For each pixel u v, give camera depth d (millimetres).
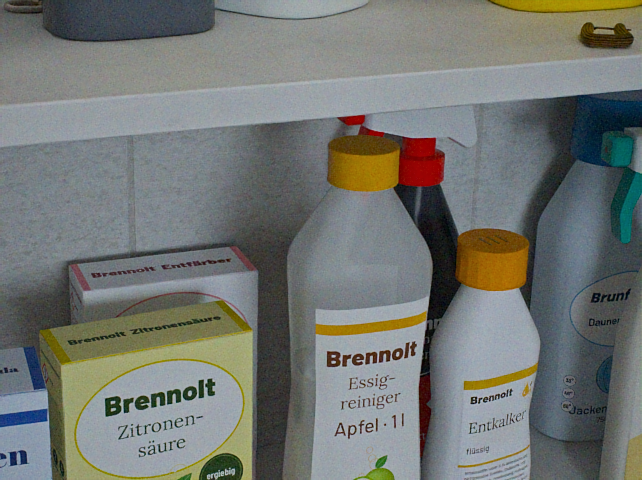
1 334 829
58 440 721
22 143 534
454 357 791
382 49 636
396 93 593
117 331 729
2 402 638
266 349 909
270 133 854
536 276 940
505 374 801
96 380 703
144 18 639
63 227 820
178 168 837
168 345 715
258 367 912
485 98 613
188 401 733
